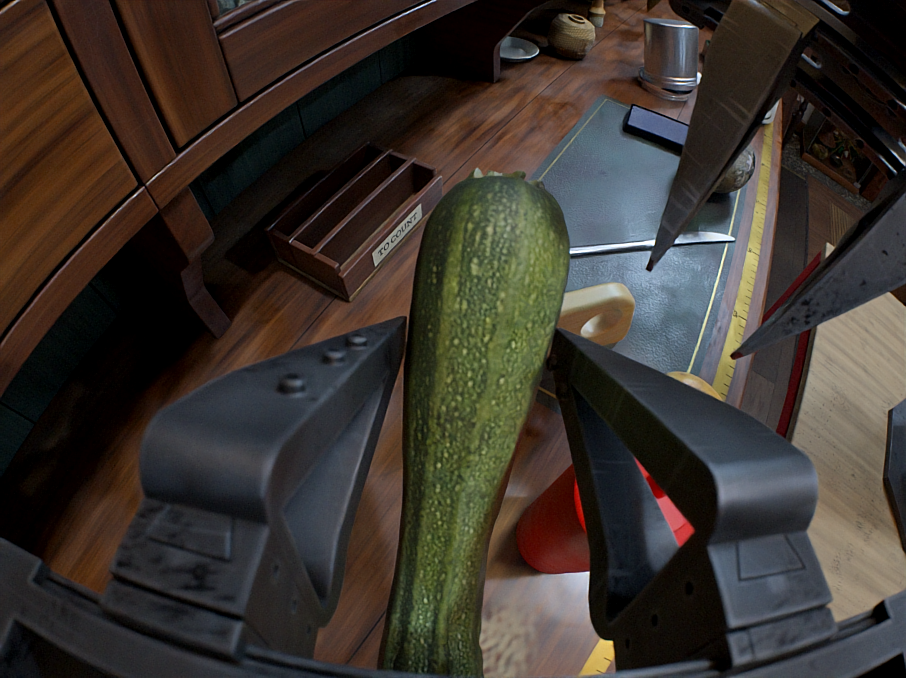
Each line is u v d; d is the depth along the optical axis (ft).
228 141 0.588
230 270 1.318
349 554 0.933
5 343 0.387
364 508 0.985
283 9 0.521
